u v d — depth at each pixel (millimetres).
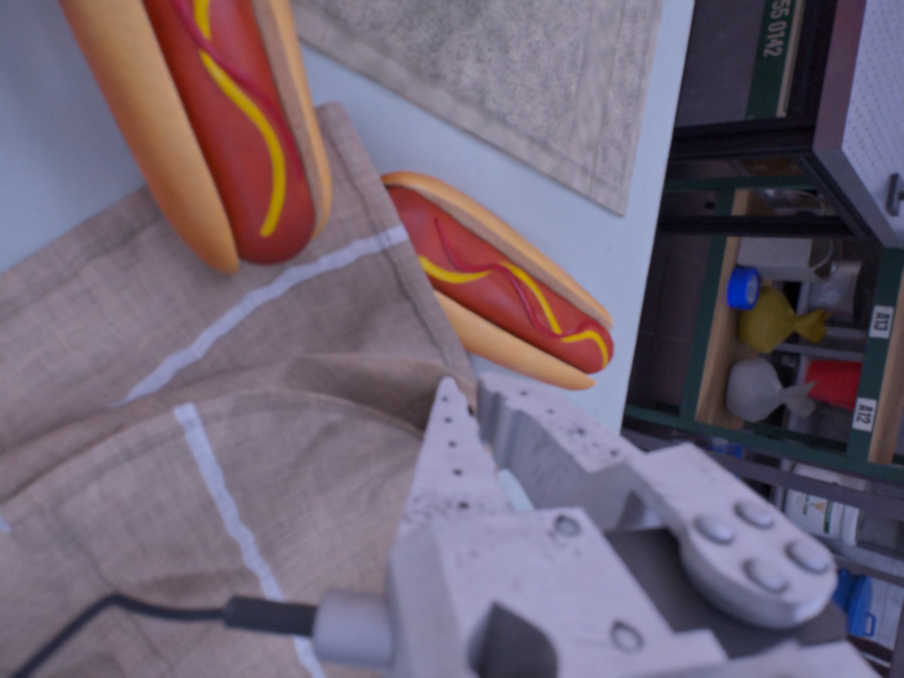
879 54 826
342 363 164
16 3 128
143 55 118
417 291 180
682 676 77
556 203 278
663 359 2145
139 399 150
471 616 80
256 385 160
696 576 94
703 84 1662
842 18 762
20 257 135
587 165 286
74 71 137
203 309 164
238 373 161
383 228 173
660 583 95
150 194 151
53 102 135
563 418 142
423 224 177
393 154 206
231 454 163
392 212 173
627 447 132
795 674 59
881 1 794
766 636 88
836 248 3329
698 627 88
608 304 325
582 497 124
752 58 1579
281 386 163
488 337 209
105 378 150
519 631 83
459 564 88
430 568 88
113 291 148
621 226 324
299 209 147
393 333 193
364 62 188
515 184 255
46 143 135
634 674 76
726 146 857
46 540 133
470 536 93
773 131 825
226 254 141
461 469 119
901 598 2989
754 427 1926
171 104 122
